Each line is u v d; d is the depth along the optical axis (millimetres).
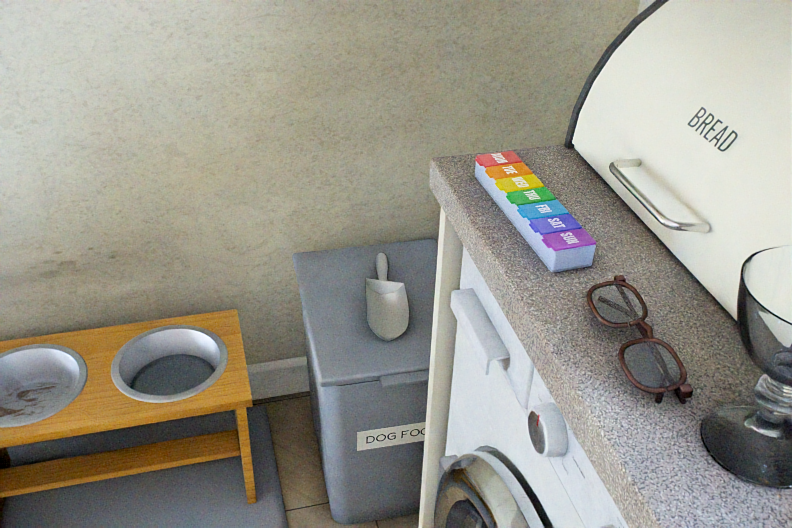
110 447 1721
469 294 934
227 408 1430
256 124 1484
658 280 724
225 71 1413
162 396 1427
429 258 1607
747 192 667
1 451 1626
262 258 1655
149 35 1345
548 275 725
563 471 754
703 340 658
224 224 1587
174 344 1588
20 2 1266
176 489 1637
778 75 697
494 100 1584
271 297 1717
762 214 649
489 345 863
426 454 1195
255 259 1652
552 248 718
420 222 1706
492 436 957
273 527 1570
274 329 1769
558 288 710
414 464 1511
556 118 1645
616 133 833
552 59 1566
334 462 1469
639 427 578
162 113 1427
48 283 1561
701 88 749
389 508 1576
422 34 1468
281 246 1650
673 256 755
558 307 688
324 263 1583
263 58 1417
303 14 1391
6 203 1447
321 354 1369
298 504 1620
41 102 1362
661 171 763
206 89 1423
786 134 658
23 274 1536
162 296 1645
